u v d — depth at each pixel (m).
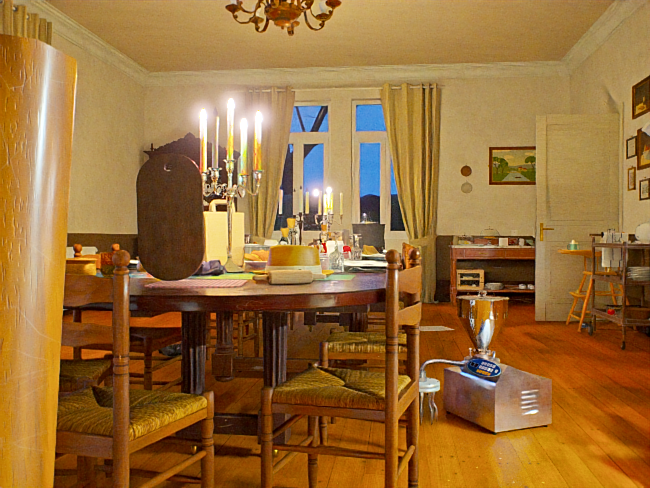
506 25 7.112
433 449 2.630
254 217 8.972
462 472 2.369
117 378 1.400
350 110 9.003
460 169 8.822
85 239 7.631
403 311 1.750
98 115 7.942
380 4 6.499
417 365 2.016
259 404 3.335
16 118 0.151
